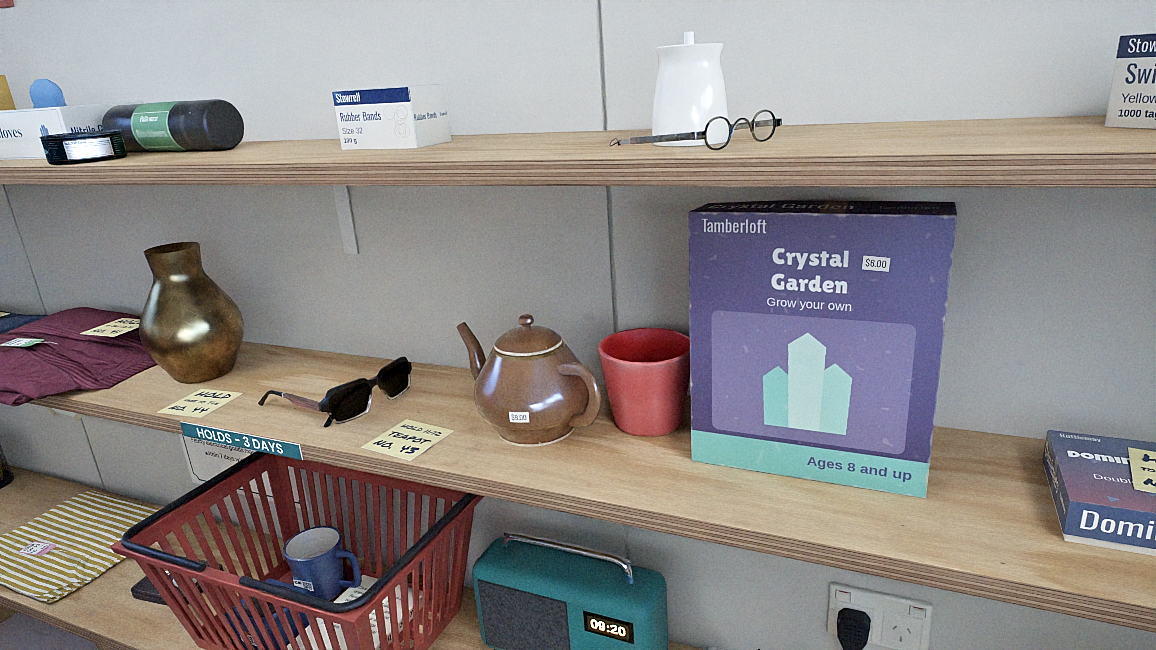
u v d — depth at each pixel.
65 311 1.253
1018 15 0.635
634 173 0.565
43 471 1.629
